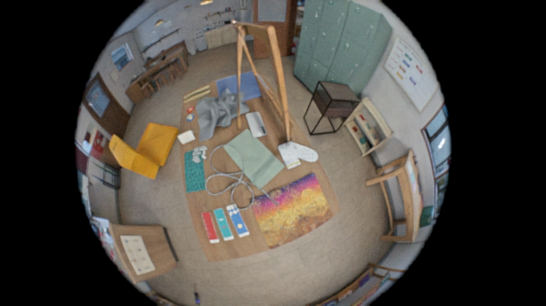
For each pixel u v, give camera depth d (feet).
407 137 2.077
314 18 2.585
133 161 2.470
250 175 1.708
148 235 1.855
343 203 3.620
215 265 2.611
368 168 4.175
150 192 3.617
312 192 1.593
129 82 5.055
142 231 1.691
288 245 3.084
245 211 1.501
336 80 3.849
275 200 1.558
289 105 5.607
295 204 1.528
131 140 4.859
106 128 2.717
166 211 3.369
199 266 2.478
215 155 1.852
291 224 1.405
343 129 5.072
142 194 3.499
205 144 1.937
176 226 3.157
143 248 1.223
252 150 1.875
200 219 1.410
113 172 3.194
